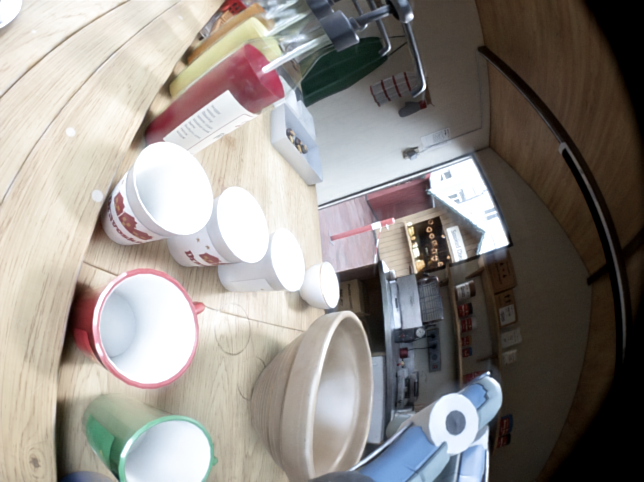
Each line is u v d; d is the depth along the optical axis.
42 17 0.149
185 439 0.156
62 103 0.170
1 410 0.072
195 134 0.264
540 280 1.010
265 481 0.263
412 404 1.246
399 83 1.366
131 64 0.246
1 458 0.050
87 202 0.177
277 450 0.209
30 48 0.142
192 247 0.261
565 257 0.870
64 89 0.173
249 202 0.290
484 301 1.318
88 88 0.195
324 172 2.328
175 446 0.157
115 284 0.139
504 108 1.181
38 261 0.134
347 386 0.390
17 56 0.131
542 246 1.076
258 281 0.302
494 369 0.995
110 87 0.217
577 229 0.751
